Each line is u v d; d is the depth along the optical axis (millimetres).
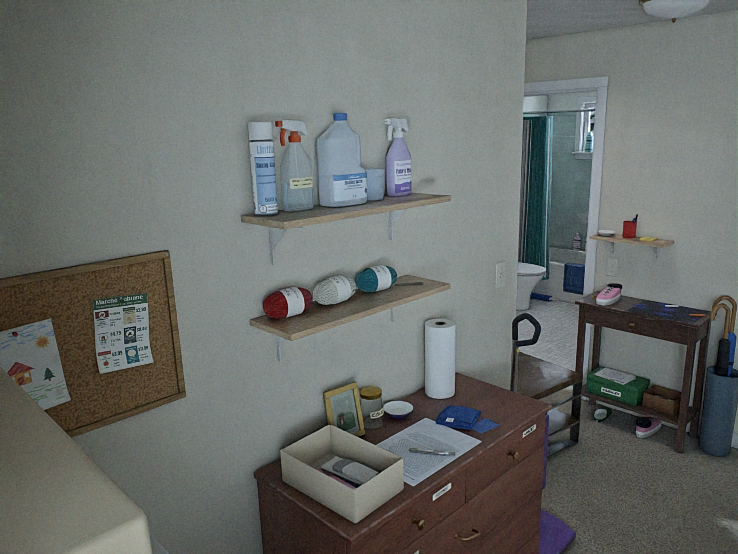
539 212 6169
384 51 1887
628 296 3652
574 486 3055
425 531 1713
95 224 1343
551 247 6985
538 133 6007
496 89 2344
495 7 2256
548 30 3447
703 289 3335
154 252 1445
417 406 2143
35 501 297
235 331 1656
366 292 1921
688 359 3198
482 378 2613
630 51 3368
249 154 1598
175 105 1431
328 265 1863
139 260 1414
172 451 1576
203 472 1656
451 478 1766
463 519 1852
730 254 3202
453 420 1996
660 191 3398
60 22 1229
